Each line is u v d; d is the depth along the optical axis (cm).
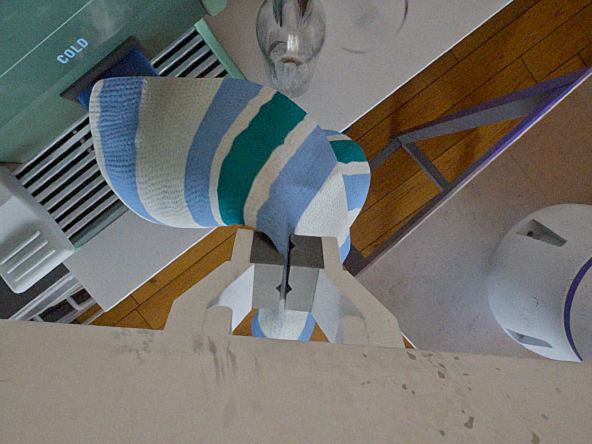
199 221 14.8
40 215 17.8
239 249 10.8
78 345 6.8
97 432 5.7
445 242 49.8
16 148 17.4
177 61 44.4
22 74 14.0
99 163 17.6
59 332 7.1
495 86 137.6
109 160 17.3
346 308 9.7
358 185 18.1
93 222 43.7
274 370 6.8
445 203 49.2
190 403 6.2
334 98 46.7
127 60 16.6
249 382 6.6
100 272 49.1
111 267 49.0
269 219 11.1
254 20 45.4
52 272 62.0
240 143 13.2
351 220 19.5
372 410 6.4
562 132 48.2
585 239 41.5
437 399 6.7
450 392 6.8
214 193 13.0
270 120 14.2
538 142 48.3
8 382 6.2
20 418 5.8
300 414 6.2
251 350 7.2
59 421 5.8
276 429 6.0
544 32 135.5
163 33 17.2
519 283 45.5
